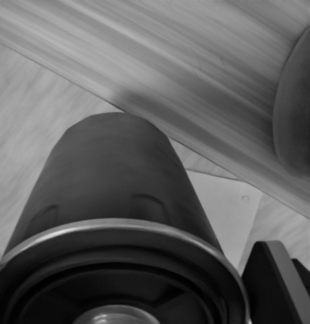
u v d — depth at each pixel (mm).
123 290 87
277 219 1101
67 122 1039
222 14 208
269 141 233
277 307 80
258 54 215
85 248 80
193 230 89
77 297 86
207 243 83
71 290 85
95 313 86
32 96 1019
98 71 224
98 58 222
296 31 208
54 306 86
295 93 189
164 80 224
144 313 88
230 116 229
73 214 84
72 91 1008
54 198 96
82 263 76
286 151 206
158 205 93
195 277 82
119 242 79
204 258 84
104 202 88
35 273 79
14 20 216
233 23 210
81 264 76
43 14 214
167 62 220
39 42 220
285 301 76
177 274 85
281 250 90
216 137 234
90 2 210
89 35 217
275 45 212
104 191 93
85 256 77
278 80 219
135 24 214
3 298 82
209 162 1053
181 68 221
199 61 219
